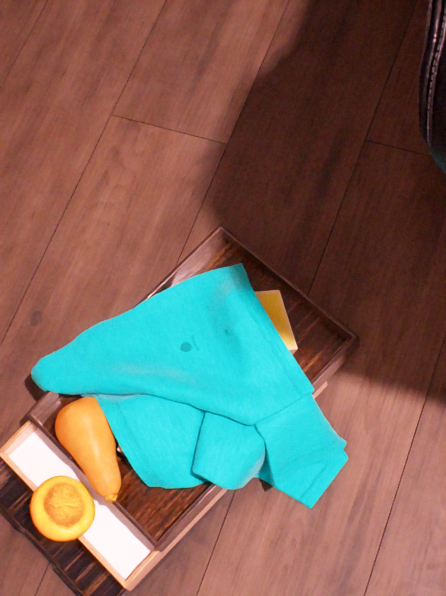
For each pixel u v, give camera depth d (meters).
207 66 1.418
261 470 1.162
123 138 1.387
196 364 1.132
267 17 1.440
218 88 1.401
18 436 1.166
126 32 1.461
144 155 1.371
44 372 1.149
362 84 1.374
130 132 1.389
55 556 1.157
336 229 1.290
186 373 1.121
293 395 1.097
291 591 1.115
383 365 1.208
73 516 1.107
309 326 1.168
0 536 1.181
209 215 1.321
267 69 1.404
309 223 1.298
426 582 1.102
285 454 1.114
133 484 1.118
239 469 1.085
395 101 1.357
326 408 1.195
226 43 1.431
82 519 1.107
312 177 1.325
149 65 1.432
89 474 1.085
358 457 1.167
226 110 1.384
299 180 1.326
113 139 1.388
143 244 1.316
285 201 1.315
